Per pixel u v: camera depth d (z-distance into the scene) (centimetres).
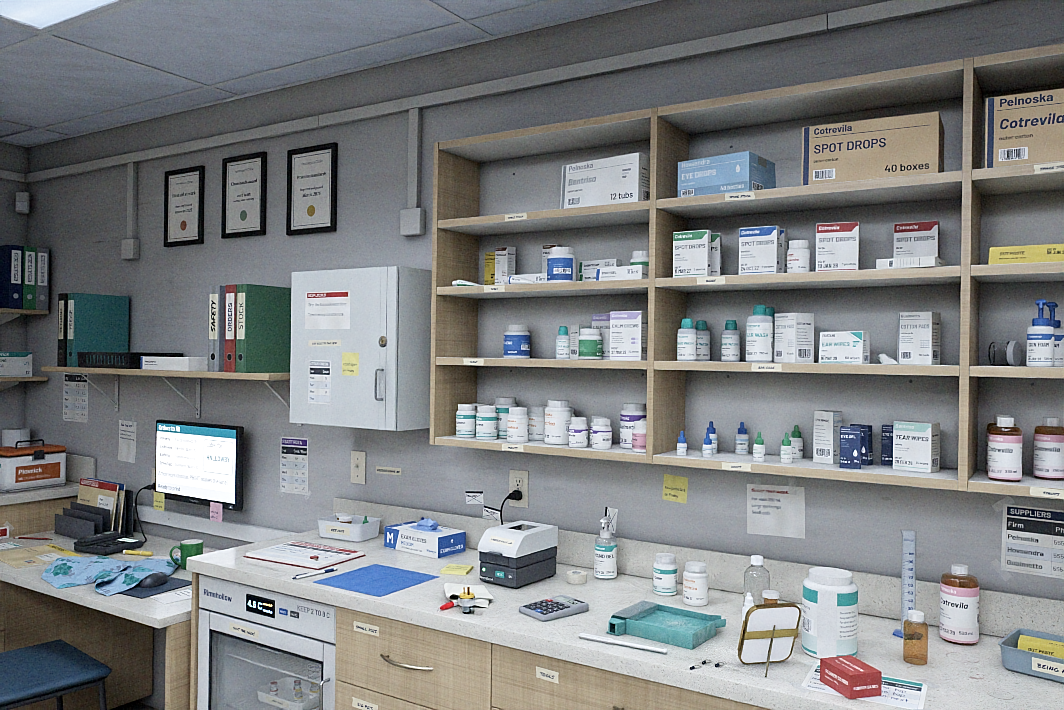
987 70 178.5
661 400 219.6
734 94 227.0
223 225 338.7
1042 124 171.6
